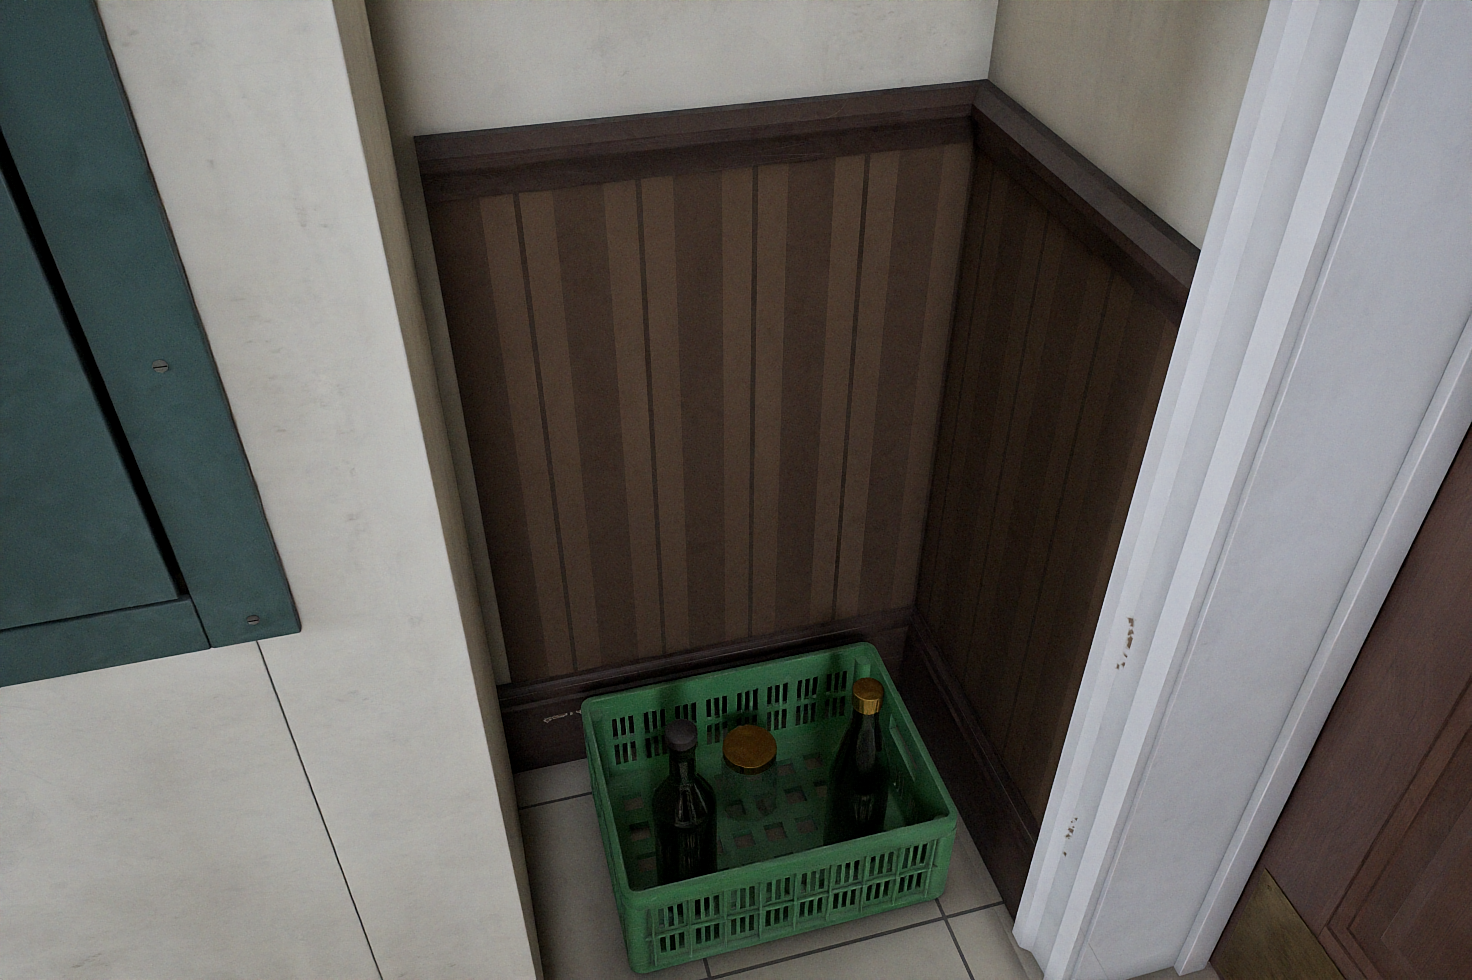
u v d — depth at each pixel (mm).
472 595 1150
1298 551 951
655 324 1251
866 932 1428
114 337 602
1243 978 1318
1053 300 1121
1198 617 980
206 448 655
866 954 1406
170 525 679
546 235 1155
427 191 1084
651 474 1375
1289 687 1076
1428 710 983
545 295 1195
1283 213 778
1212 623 980
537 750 1595
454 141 1060
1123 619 1056
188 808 836
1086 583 1151
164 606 713
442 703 840
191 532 686
